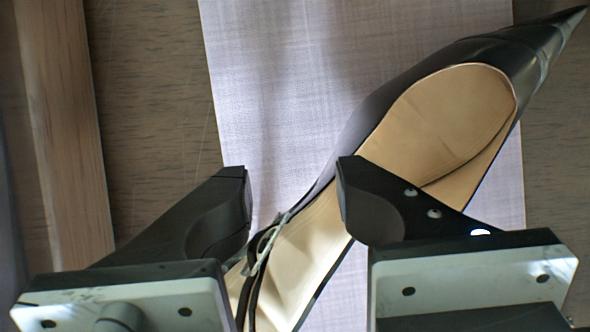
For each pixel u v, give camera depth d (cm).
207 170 23.9
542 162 25.0
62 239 17.3
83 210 19.3
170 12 22.6
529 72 20.9
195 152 23.7
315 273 19.1
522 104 21.3
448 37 23.3
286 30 22.7
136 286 8.7
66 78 18.7
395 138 23.0
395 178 13.8
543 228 9.4
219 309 8.8
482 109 23.3
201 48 23.0
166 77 23.1
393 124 22.9
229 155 23.4
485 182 24.5
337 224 20.1
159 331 9.0
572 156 25.1
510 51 20.8
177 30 22.8
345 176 14.2
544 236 9.1
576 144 25.0
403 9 23.0
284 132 23.4
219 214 13.2
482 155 23.4
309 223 19.3
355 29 22.9
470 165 23.4
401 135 23.0
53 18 17.9
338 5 22.7
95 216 20.5
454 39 23.3
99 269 9.3
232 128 23.2
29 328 8.8
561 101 24.6
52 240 16.8
